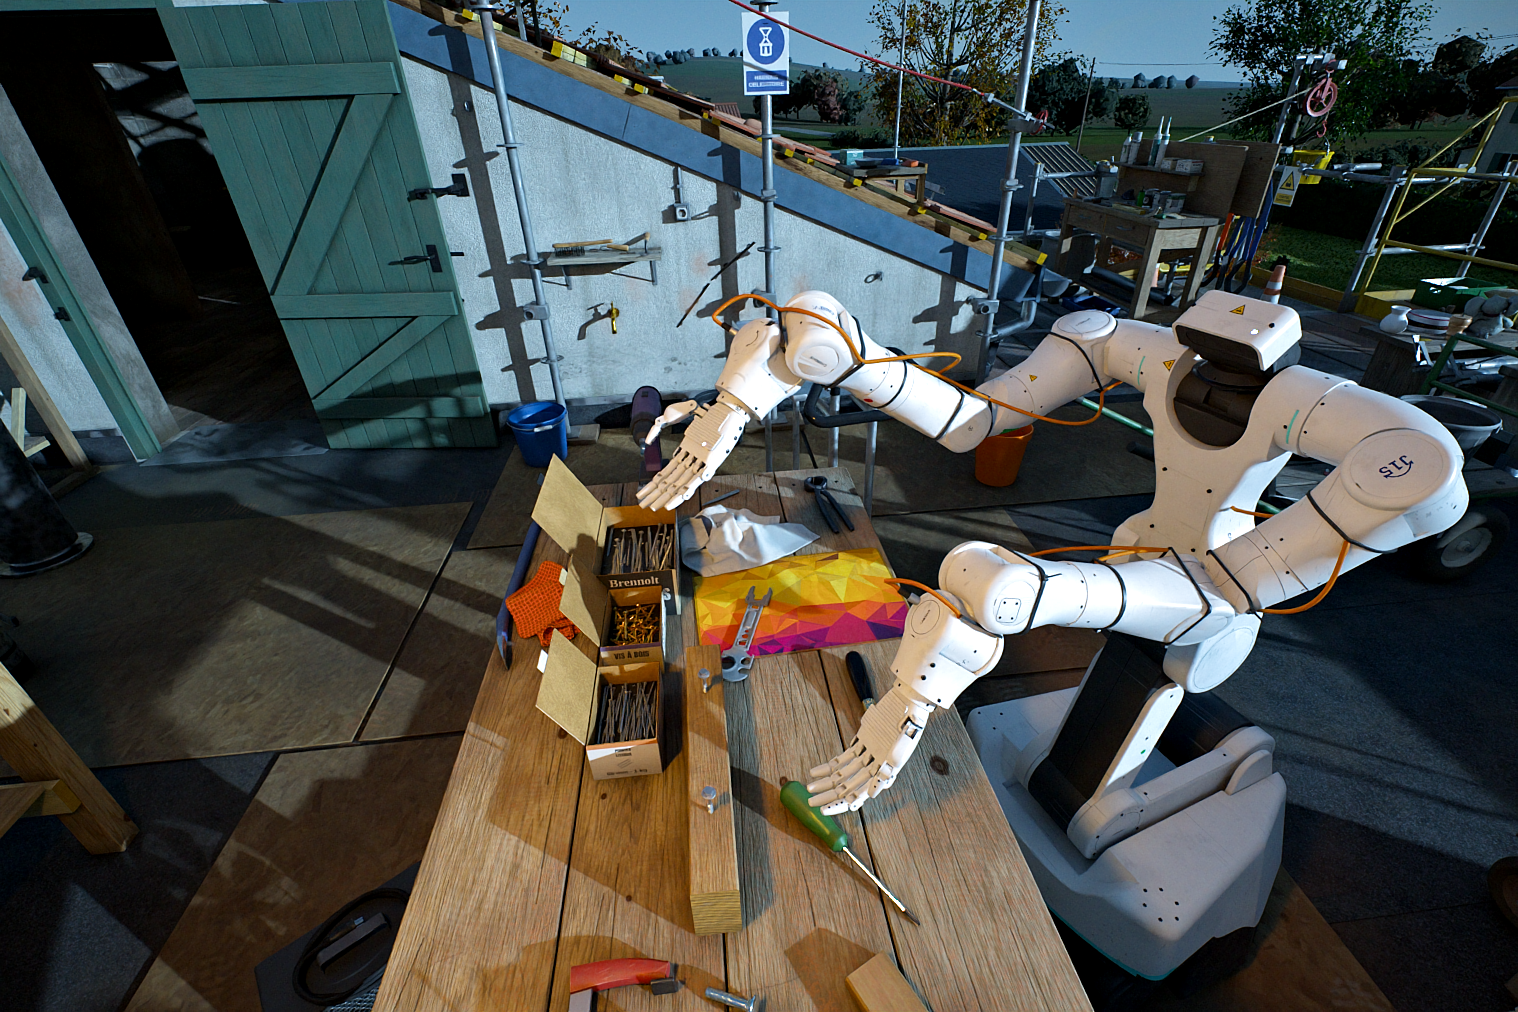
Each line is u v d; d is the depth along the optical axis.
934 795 0.856
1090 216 5.202
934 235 3.528
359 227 3.116
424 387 3.517
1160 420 1.006
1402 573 2.559
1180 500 1.019
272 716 2.088
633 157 3.215
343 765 1.926
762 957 0.700
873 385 0.936
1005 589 0.736
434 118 3.051
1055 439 3.593
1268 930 1.486
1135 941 1.184
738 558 1.284
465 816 0.849
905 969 0.687
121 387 3.556
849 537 1.361
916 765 0.895
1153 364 0.988
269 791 1.859
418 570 2.729
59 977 1.478
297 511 3.176
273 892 1.618
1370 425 0.764
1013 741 1.479
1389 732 1.939
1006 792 1.435
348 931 1.225
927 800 0.850
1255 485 0.955
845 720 0.963
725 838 0.729
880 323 3.762
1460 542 2.424
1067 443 3.548
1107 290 5.243
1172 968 1.204
